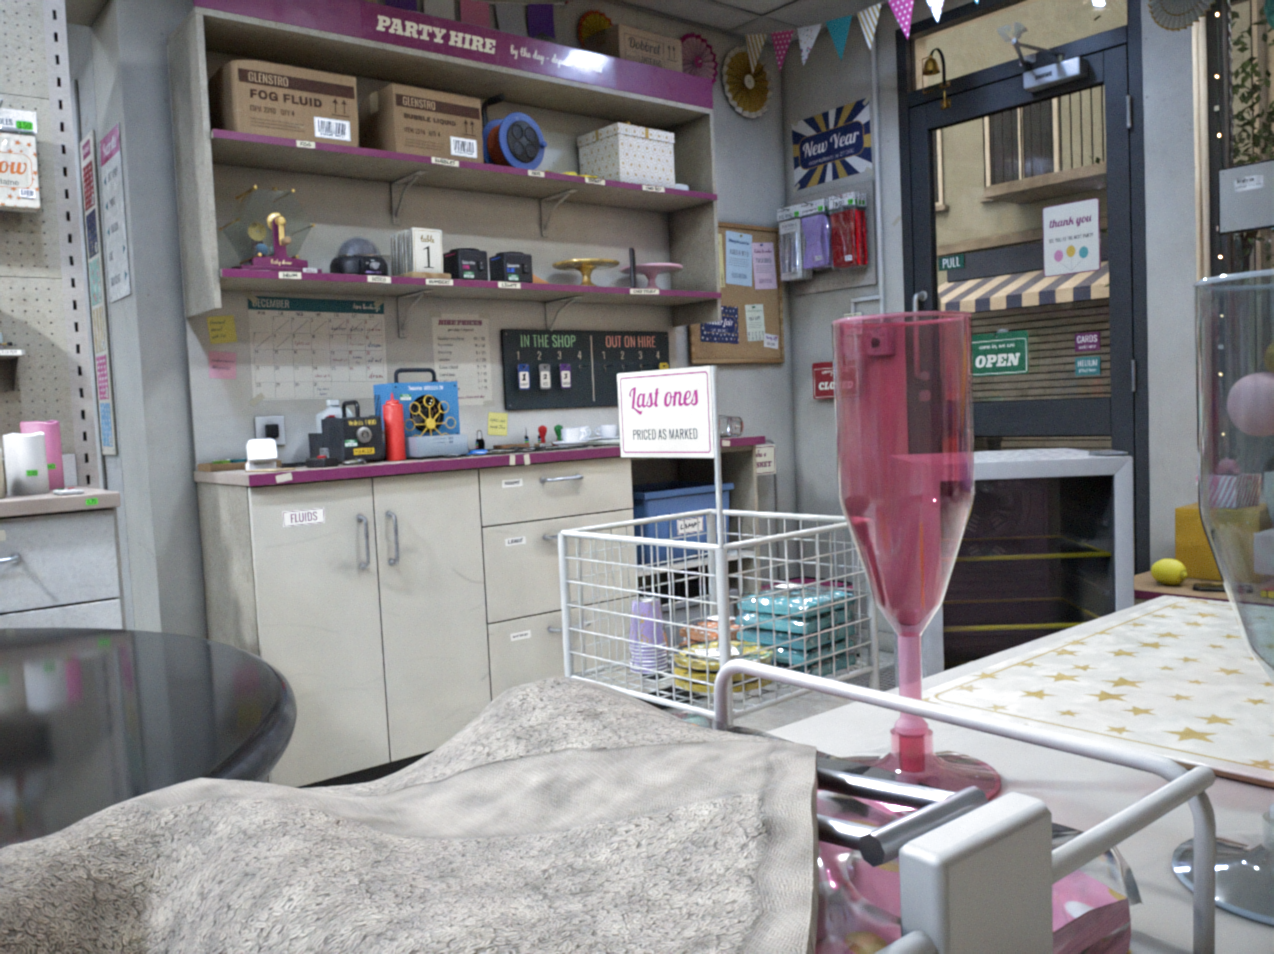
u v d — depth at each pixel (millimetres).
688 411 1720
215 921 189
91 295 3103
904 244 3898
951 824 180
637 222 3795
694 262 3795
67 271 2305
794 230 4173
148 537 2825
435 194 3268
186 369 2827
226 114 2690
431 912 176
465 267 3113
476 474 2908
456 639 2880
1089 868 300
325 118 2779
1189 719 418
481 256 3149
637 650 2001
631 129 3451
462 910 175
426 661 2822
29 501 1908
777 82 4290
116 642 1295
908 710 301
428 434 2981
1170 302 3161
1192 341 3120
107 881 208
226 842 213
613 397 3728
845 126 4068
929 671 2422
